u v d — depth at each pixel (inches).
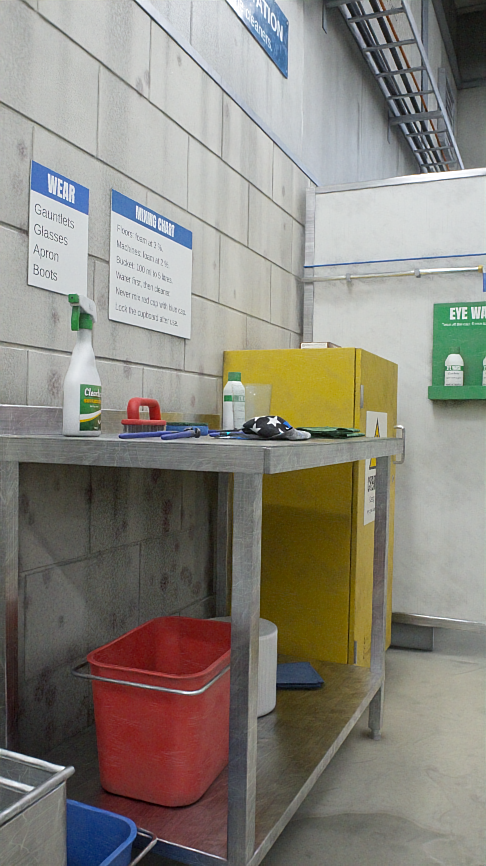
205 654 62.49
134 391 71.21
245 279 95.96
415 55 208.74
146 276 72.42
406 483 109.80
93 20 62.82
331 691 72.88
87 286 63.50
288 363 86.29
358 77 148.18
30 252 56.18
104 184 65.37
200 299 84.07
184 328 80.21
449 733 80.58
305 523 85.62
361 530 84.95
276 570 87.24
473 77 297.60
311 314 115.65
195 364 83.21
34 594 57.94
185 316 80.35
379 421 92.03
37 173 56.59
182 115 78.58
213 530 88.85
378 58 148.32
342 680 76.12
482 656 108.45
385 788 67.92
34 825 28.72
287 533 86.59
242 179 94.17
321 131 125.34
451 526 107.04
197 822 47.96
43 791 29.15
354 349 82.90
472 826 61.17
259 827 47.49
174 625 63.55
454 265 106.38
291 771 55.56
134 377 71.14
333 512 84.15
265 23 99.46
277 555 87.17
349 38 141.22
